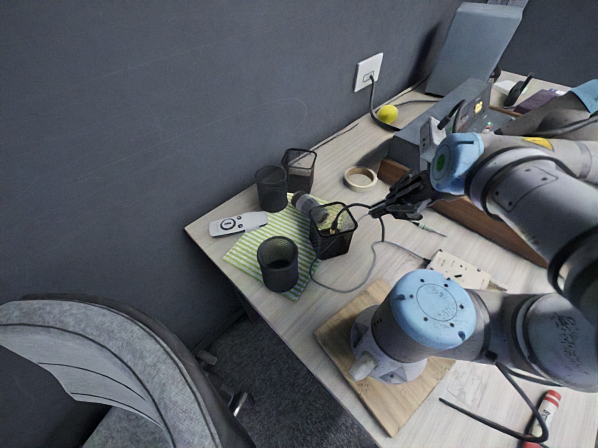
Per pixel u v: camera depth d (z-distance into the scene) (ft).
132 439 1.911
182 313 2.834
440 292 0.919
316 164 2.567
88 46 1.107
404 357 1.053
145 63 1.292
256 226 1.961
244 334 3.830
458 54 3.043
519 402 1.284
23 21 0.944
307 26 1.880
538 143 0.737
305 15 1.814
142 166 1.580
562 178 0.546
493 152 0.705
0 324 0.951
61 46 1.050
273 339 3.779
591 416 1.242
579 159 0.711
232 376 3.477
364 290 1.635
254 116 1.999
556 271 0.451
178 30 1.314
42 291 1.565
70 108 1.180
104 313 0.963
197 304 2.955
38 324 0.950
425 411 1.267
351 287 1.702
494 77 3.701
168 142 1.614
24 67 1.009
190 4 1.288
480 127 2.580
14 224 1.273
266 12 1.597
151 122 1.473
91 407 2.593
